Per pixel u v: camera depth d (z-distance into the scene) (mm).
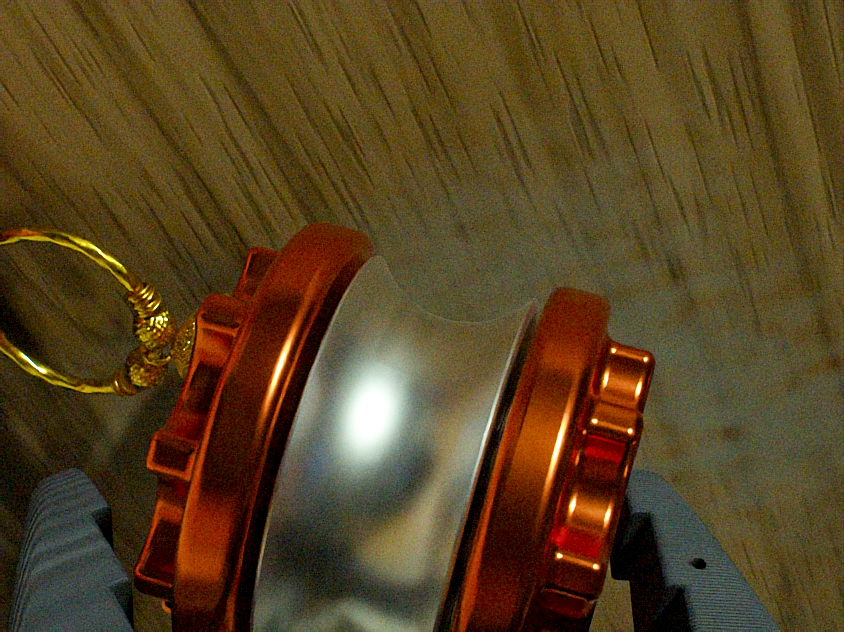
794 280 210
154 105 186
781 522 250
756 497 245
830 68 183
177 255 204
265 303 131
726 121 189
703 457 238
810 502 247
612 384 142
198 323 136
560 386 127
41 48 179
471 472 126
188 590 130
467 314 213
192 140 190
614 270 208
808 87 185
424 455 131
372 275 142
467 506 126
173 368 220
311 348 134
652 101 187
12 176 193
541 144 191
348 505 131
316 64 182
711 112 188
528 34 179
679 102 187
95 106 186
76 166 192
